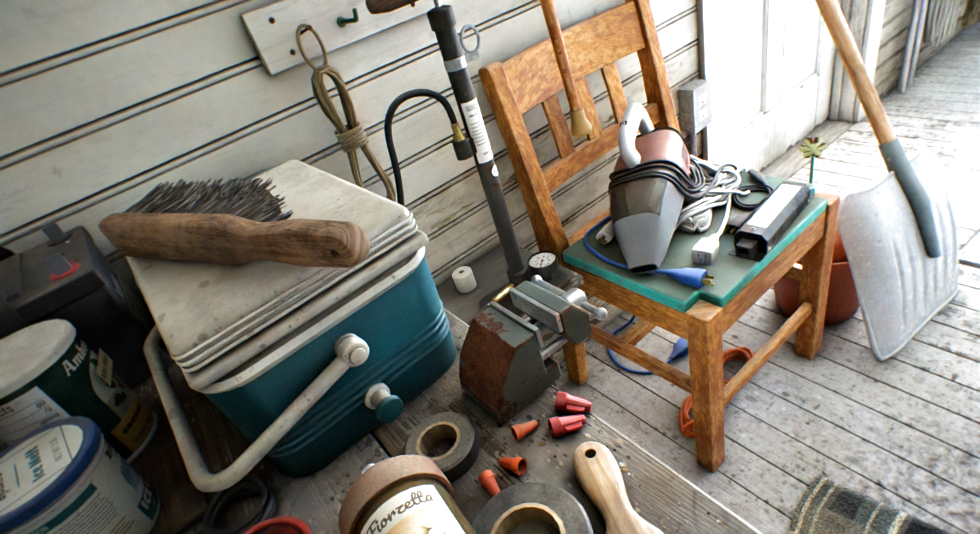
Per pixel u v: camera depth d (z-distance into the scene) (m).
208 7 0.731
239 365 0.376
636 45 1.160
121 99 0.706
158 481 0.502
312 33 0.802
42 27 0.637
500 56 1.038
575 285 1.030
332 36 0.821
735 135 1.802
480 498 0.400
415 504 0.321
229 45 0.760
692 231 1.043
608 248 1.081
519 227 1.222
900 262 1.150
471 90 0.794
